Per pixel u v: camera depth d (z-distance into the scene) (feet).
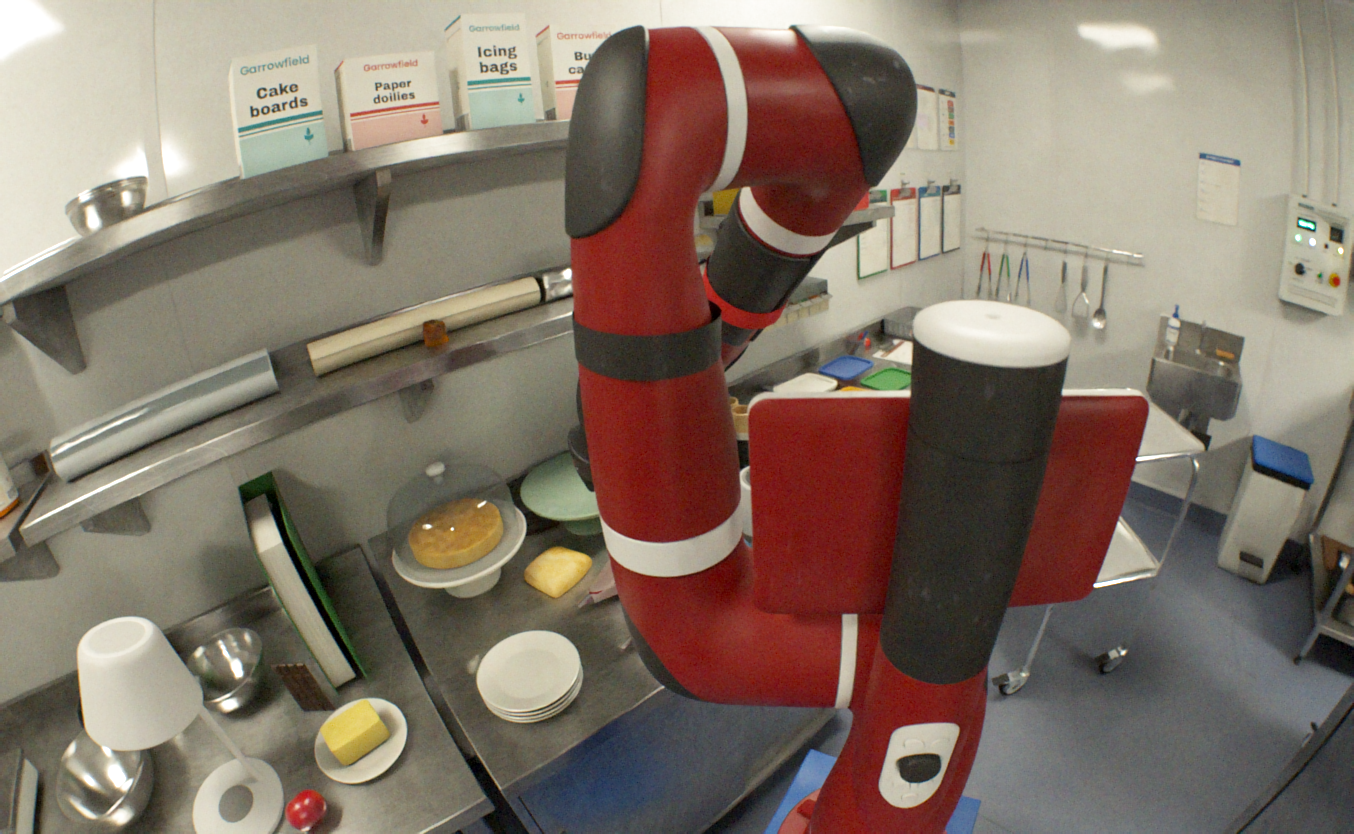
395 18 2.810
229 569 2.999
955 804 1.272
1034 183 7.507
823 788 1.488
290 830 1.765
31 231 1.607
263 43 2.317
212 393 2.269
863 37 0.967
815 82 0.927
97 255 1.495
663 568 1.242
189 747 2.051
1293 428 5.044
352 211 3.078
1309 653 3.827
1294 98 3.596
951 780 1.192
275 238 2.791
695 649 1.330
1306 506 4.980
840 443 1.009
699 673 1.349
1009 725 4.798
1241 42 3.915
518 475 4.384
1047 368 0.712
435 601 3.350
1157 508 7.311
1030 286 8.206
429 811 1.996
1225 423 6.037
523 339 3.121
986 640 0.954
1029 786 4.084
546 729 2.458
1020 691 5.151
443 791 2.104
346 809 1.939
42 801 1.231
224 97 2.280
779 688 1.320
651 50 0.850
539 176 3.871
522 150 3.317
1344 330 4.010
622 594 1.375
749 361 5.906
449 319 3.133
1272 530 4.981
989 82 7.375
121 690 1.233
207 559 2.875
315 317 3.104
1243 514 5.370
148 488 1.884
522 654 2.791
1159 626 5.325
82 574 2.191
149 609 2.584
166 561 2.658
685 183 0.912
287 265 2.891
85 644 1.244
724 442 1.186
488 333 3.070
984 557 0.855
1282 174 4.219
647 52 0.844
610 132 0.870
